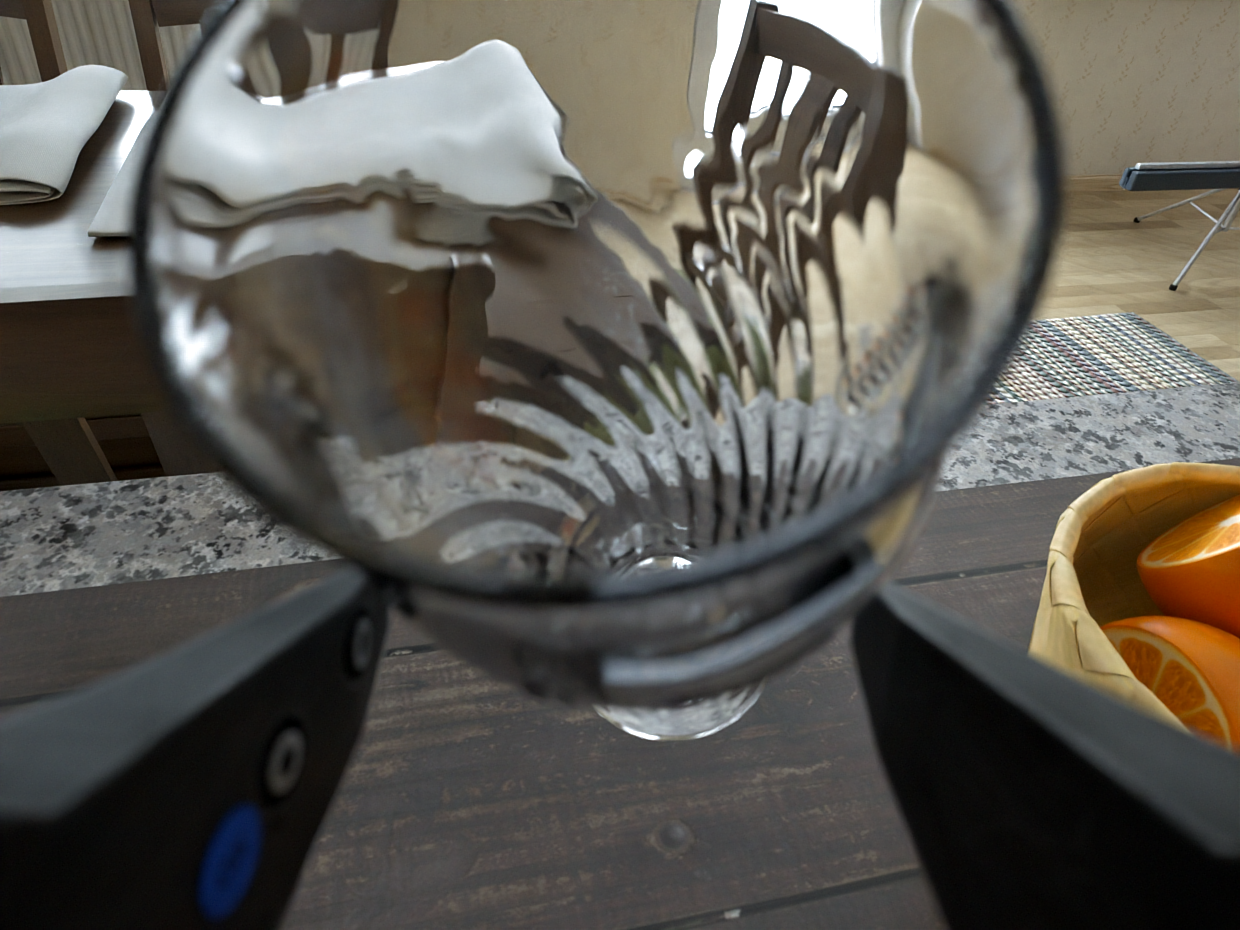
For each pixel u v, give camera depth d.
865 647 0.106
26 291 0.525
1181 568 0.392
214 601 0.472
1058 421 0.678
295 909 0.348
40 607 0.461
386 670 0.444
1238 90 3.536
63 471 0.612
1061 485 0.608
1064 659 0.361
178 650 0.079
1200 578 0.385
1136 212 3.474
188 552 0.503
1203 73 3.450
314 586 0.097
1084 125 3.462
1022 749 0.073
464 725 0.421
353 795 0.388
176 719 0.066
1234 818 0.057
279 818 0.082
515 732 0.420
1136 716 0.072
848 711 0.443
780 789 0.405
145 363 0.553
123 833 0.060
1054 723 0.070
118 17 2.411
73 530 0.511
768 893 0.366
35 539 0.503
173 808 0.066
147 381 0.561
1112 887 0.063
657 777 0.406
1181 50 3.365
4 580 0.477
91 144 1.181
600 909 0.356
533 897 0.358
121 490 0.541
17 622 0.452
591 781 0.402
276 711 0.080
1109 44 3.278
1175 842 0.057
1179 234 3.312
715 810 0.394
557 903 0.357
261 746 0.078
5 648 0.439
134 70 2.495
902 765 0.094
